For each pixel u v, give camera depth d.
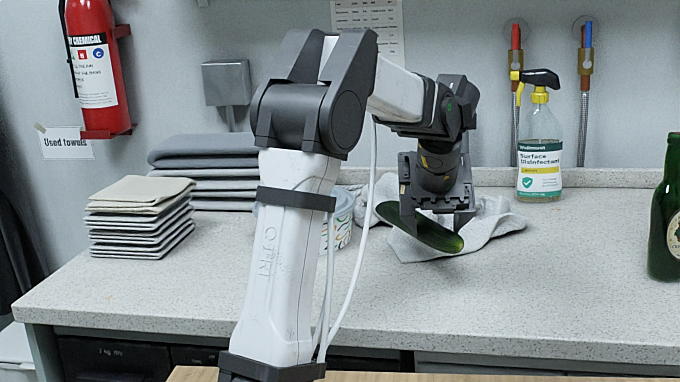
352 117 0.679
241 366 0.663
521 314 1.031
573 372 1.032
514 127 1.554
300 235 0.666
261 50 1.682
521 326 1.001
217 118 1.766
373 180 0.857
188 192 1.395
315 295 1.134
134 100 1.804
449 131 0.893
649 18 1.462
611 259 1.175
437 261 1.218
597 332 0.970
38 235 2.017
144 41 1.744
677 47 1.467
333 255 0.706
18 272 1.964
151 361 1.203
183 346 1.180
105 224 1.300
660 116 1.520
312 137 0.651
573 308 1.036
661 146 1.540
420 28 1.579
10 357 1.710
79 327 1.220
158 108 1.795
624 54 1.497
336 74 0.663
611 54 1.503
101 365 1.233
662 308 1.016
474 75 1.585
